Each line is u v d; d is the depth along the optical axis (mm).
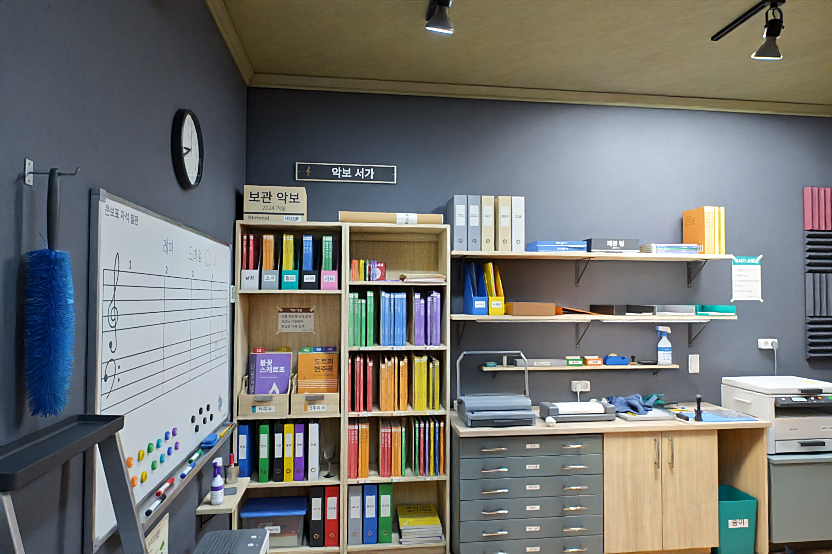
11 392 1049
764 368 3752
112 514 1455
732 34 2808
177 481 1866
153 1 1777
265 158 3350
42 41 1144
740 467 3314
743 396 3408
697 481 3064
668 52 3017
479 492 2900
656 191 3683
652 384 3641
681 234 3698
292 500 3199
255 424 3232
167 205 1925
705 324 3703
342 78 3376
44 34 1152
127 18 1574
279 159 3361
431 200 3479
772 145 3806
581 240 3603
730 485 3400
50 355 1075
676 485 3047
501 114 3555
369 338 3100
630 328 3631
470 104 3530
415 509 3312
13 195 1050
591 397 3583
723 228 3453
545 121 3593
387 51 3016
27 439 1089
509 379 3514
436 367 3144
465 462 2895
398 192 3452
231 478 2618
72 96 1268
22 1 1074
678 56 3066
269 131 3358
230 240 2926
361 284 3080
